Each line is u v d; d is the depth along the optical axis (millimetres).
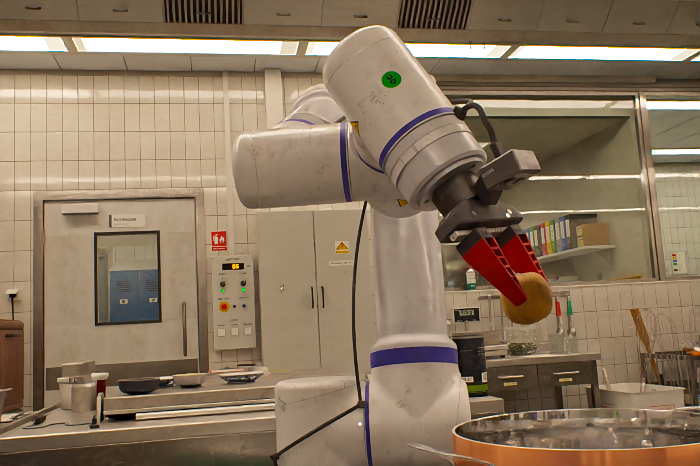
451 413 1189
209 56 4942
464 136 717
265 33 4643
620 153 6177
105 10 4378
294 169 853
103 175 4990
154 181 5048
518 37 4962
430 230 1316
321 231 4990
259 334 5031
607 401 4823
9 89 4957
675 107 6826
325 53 4996
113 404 1990
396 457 1195
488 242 684
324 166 850
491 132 694
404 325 1253
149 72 5150
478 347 2052
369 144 755
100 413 1980
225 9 4517
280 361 4814
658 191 9342
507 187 704
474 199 707
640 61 5525
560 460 534
